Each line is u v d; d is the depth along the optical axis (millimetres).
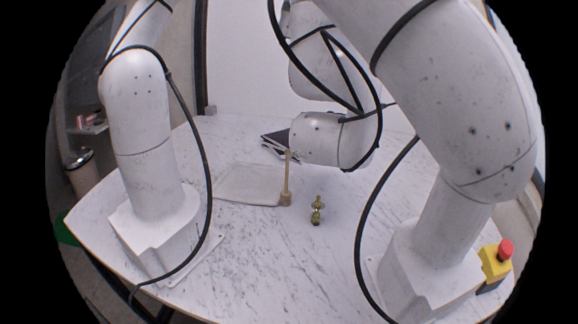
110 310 646
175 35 892
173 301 219
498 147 64
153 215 234
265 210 399
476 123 69
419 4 65
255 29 723
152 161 211
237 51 774
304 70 166
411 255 218
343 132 281
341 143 282
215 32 744
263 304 239
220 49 777
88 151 891
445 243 180
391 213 401
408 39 78
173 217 252
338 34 240
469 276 178
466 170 82
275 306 237
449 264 185
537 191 257
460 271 188
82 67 904
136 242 209
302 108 845
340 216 393
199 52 754
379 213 401
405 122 794
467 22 56
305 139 295
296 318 224
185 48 923
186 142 643
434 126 88
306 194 448
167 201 241
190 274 263
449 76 71
